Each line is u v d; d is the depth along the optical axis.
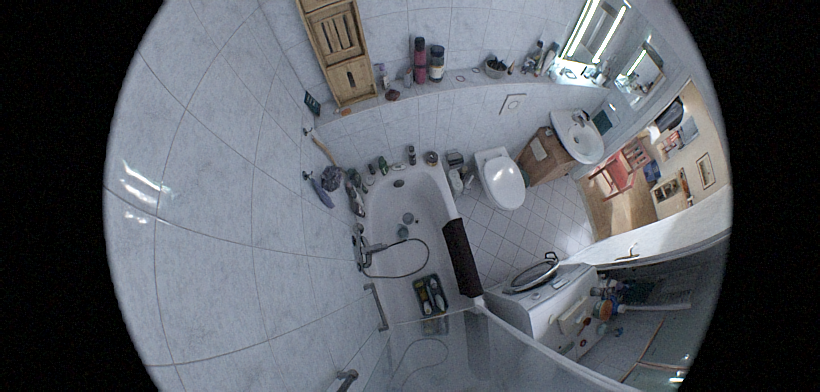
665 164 1.530
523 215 1.843
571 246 1.718
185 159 0.158
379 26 0.622
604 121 1.196
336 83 0.750
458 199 1.910
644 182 1.910
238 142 0.322
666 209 1.425
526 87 0.961
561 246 1.727
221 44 0.200
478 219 1.847
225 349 0.147
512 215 1.847
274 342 0.278
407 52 0.788
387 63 0.819
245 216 0.322
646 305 0.545
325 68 0.669
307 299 0.479
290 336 0.339
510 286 1.255
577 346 0.726
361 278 1.048
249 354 0.195
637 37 0.419
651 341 0.240
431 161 1.347
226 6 0.154
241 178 0.327
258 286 0.304
